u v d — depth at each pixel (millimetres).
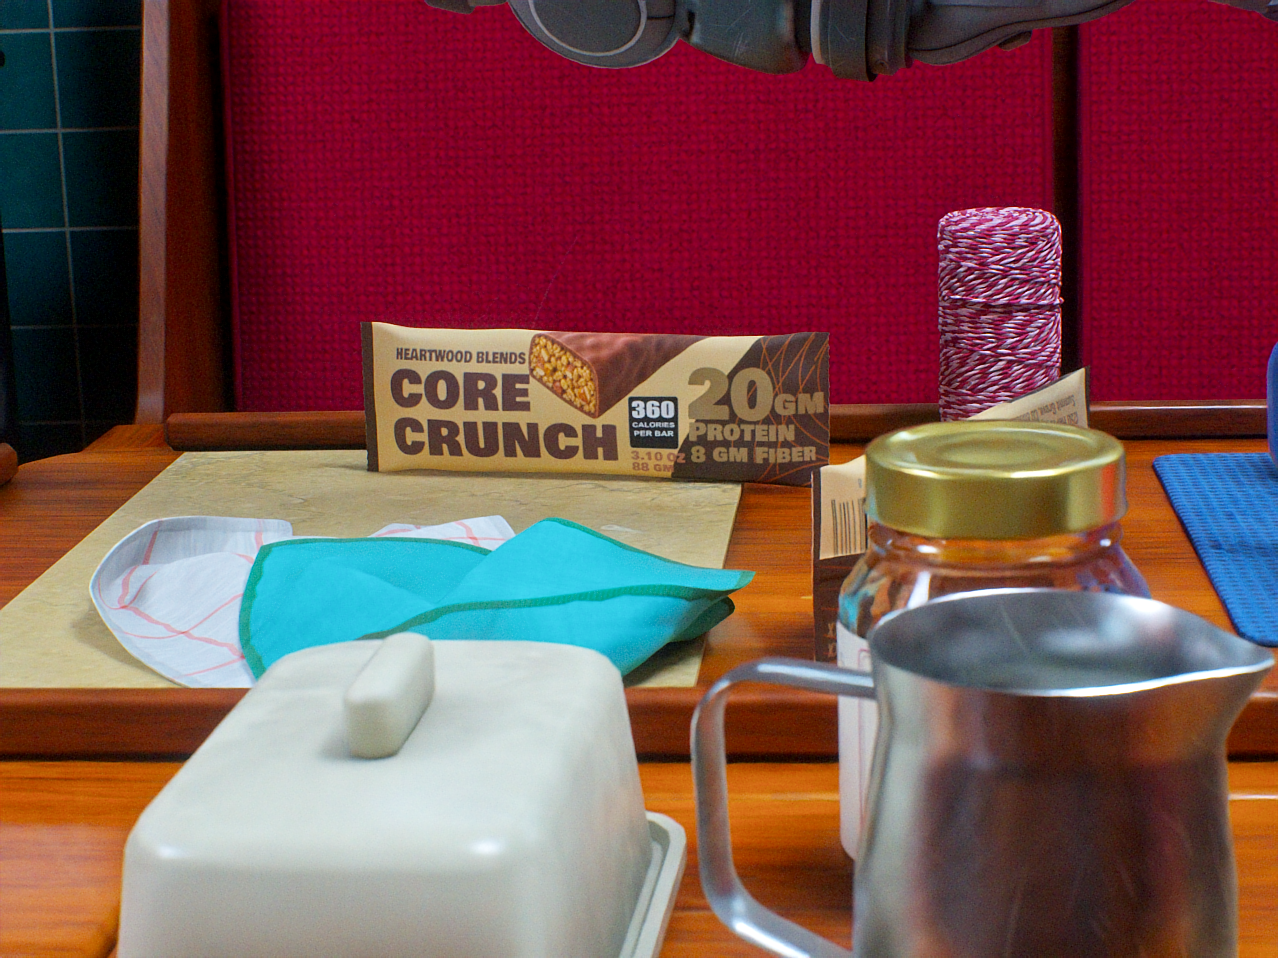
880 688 480
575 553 822
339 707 574
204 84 1802
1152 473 1023
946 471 574
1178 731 463
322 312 1807
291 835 499
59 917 616
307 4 1786
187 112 1758
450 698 578
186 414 1120
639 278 1773
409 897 492
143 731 720
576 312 1780
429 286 1791
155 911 501
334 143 1790
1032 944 462
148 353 1703
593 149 1768
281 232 1805
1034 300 1017
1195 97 1731
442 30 1776
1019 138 1751
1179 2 1728
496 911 493
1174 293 1750
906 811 475
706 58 1758
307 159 1794
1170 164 1739
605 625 753
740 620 841
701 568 832
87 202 1980
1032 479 570
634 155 1765
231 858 497
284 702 579
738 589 794
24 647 827
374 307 1799
